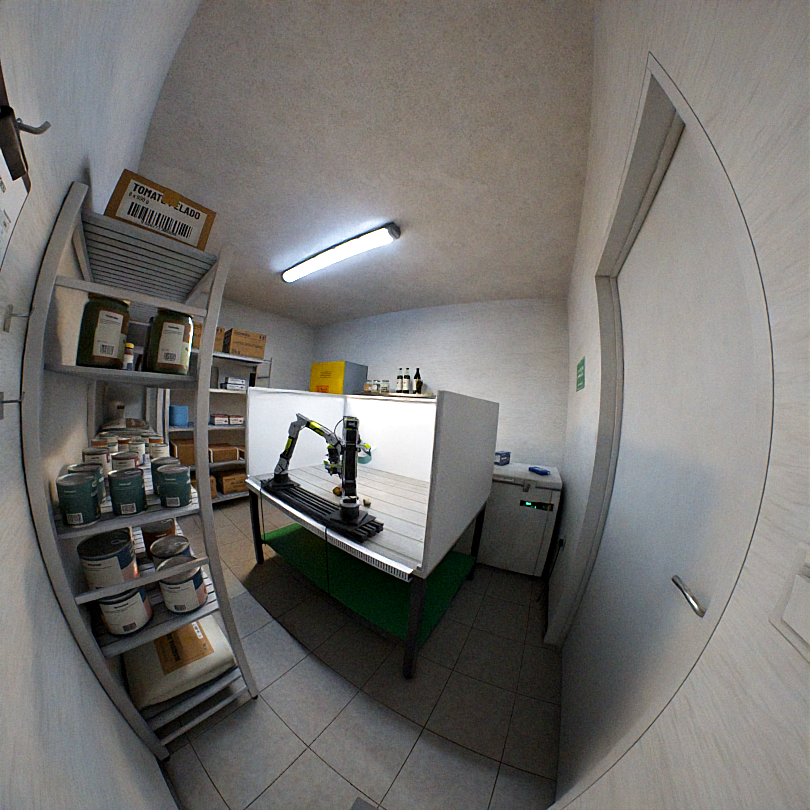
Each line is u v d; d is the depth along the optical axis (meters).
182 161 0.637
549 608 1.121
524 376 2.203
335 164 0.850
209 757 0.290
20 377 0.179
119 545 0.389
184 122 0.462
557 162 0.707
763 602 0.084
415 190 1.031
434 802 0.284
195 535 1.630
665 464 0.485
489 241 1.409
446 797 0.298
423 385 2.741
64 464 0.407
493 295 2.233
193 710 0.425
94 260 0.385
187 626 0.617
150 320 0.551
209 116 0.478
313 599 1.286
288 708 0.571
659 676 0.234
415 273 1.969
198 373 0.541
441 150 0.767
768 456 0.126
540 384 2.126
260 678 0.673
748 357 0.214
